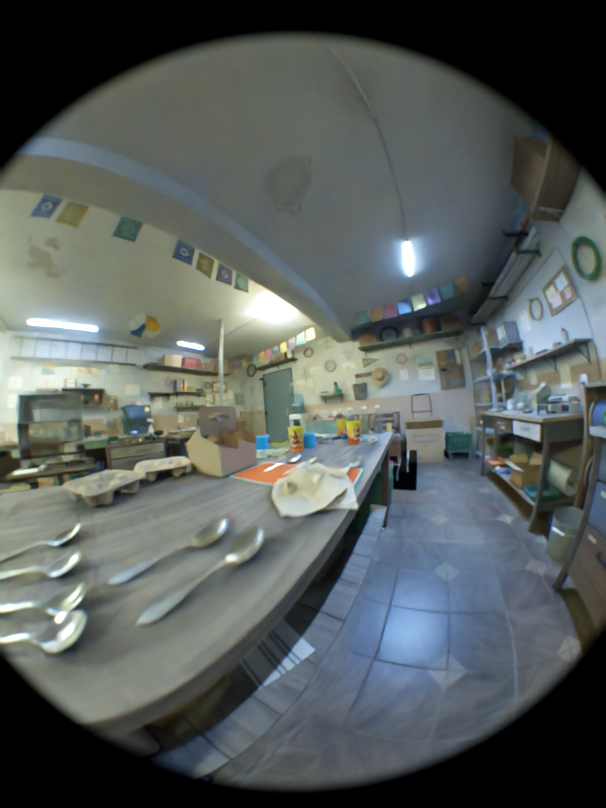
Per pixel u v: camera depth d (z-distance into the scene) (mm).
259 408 5054
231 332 3232
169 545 216
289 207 1003
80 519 217
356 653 363
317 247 1468
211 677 56
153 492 421
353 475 497
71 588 71
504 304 1276
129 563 157
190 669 53
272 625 124
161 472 570
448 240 1107
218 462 568
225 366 4431
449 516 1114
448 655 216
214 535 248
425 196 731
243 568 187
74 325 1616
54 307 1103
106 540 188
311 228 1230
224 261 1326
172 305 2072
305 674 235
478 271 1386
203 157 479
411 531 1088
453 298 2099
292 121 322
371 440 915
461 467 1996
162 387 3346
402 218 1011
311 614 467
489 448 1783
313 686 246
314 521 295
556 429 511
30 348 1195
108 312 1728
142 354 2980
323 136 422
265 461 773
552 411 607
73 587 73
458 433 2522
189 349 3719
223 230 994
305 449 976
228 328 3077
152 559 178
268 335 3599
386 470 1227
